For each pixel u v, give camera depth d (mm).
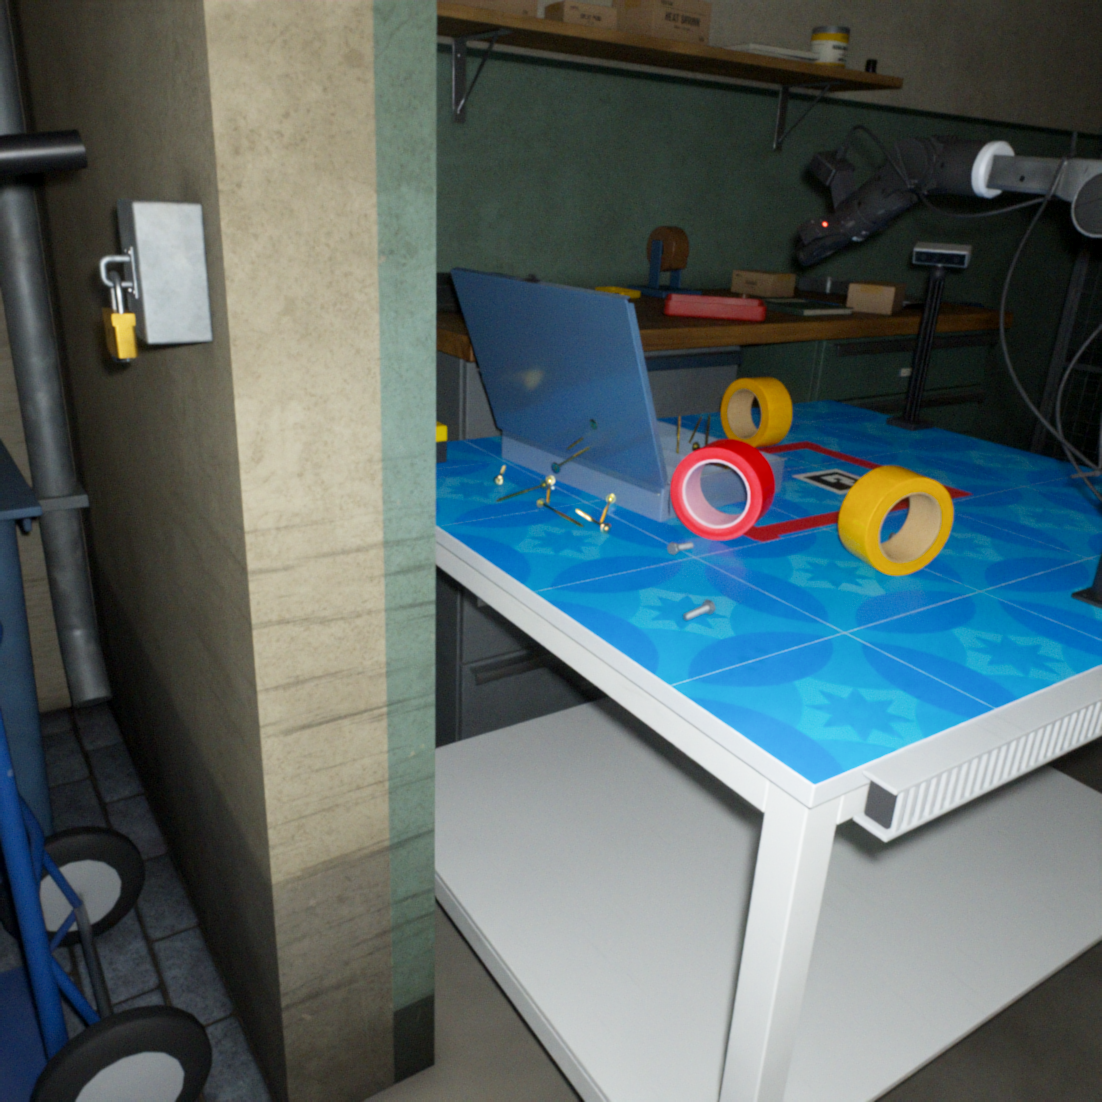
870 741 706
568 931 1212
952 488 1352
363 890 1109
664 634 860
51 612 2008
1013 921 1269
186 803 1439
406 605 1010
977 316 2192
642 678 801
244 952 1239
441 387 1609
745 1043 779
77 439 1821
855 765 675
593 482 1237
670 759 1592
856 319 1969
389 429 930
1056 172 950
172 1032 1117
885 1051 1064
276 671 949
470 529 1096
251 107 766
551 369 1181
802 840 684
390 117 830
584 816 1436
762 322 1844
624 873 1321
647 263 2328
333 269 846
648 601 928
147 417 1190
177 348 988
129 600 1591
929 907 1286
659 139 2228
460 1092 1246
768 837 713
